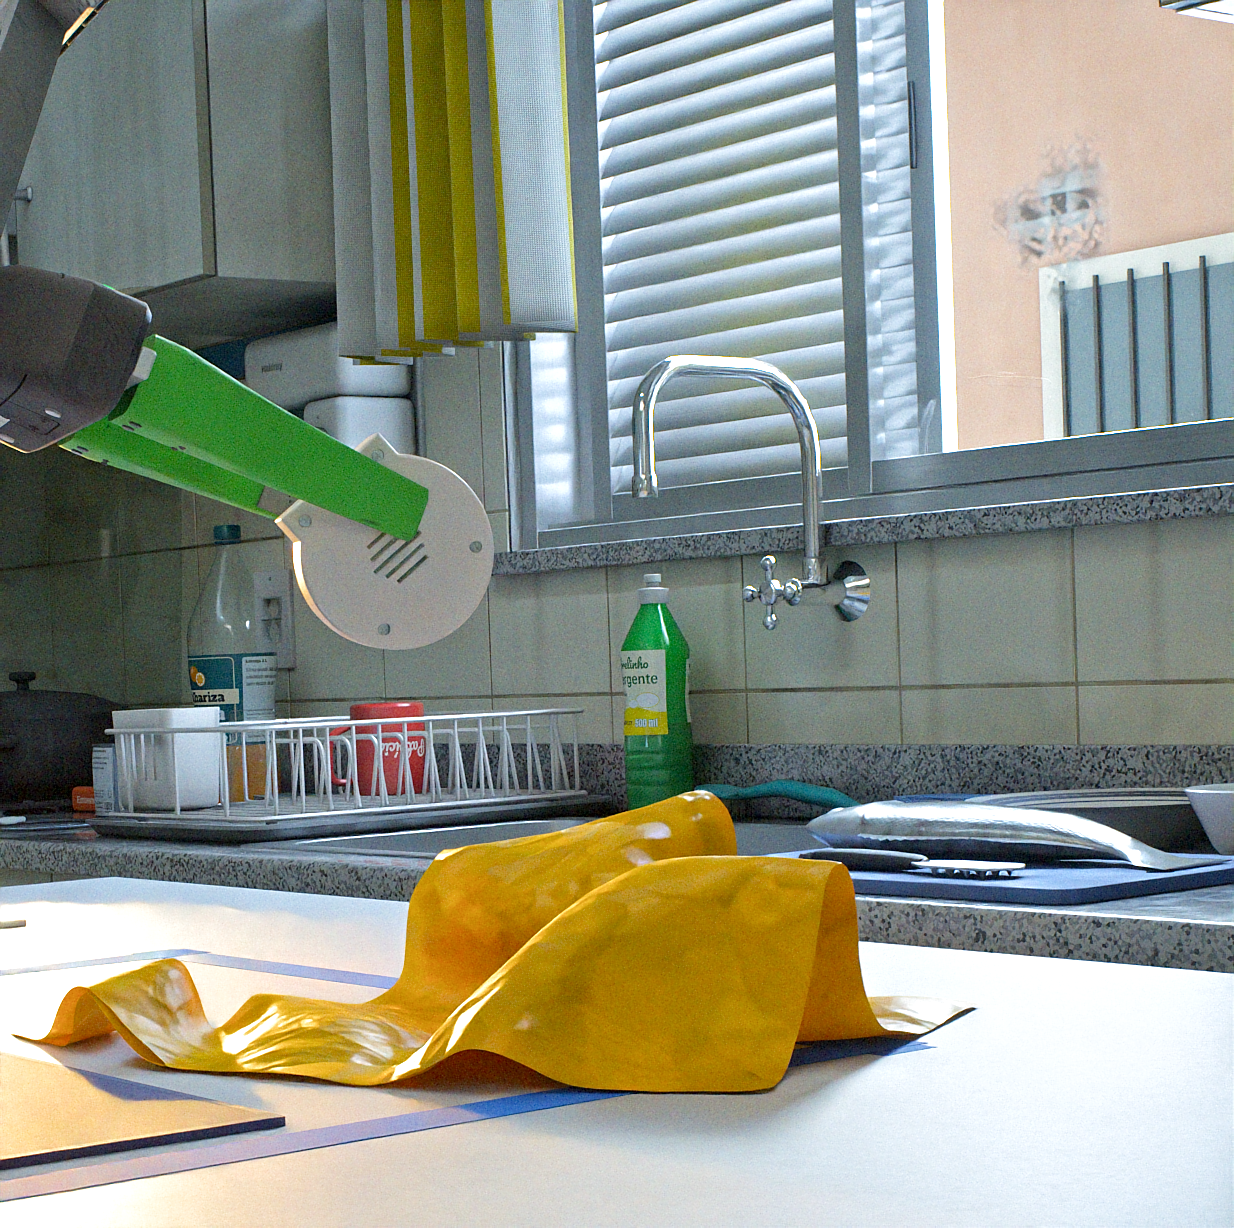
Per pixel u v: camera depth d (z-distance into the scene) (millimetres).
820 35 2464
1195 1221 682
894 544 2341
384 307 2637
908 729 2340
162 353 853
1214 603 2063
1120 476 2154
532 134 2475
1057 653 2195
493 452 2807
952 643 2290
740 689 2517
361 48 2684
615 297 2733
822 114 2456
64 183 2919
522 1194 752
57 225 2939
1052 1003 1098
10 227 3038
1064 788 2179
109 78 2823
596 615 2684
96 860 2461
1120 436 2158
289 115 2746
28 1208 761
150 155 2763
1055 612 2194
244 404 875
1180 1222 681
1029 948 1537
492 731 2842
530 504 2792
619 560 2602
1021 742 2234
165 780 2556
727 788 2466
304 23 2754
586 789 2691
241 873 2251
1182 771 2080
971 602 2269
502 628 2814
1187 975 1169
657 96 2645
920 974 1212
